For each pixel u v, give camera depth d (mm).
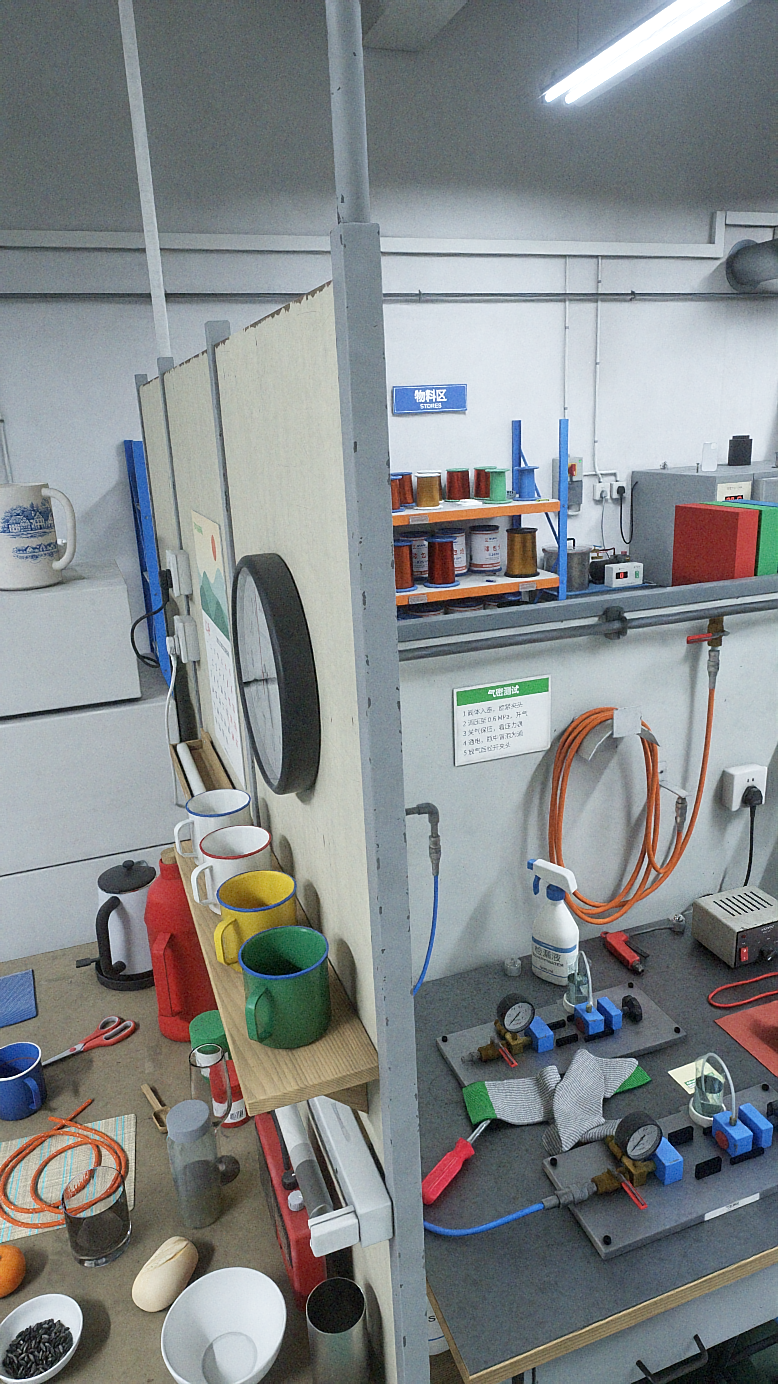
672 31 2886
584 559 4673
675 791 1768
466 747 1639
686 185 4621
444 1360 1628
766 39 4563
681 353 4866
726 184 4697
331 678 853
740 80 4572
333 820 927
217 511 1360
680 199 4629
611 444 4864
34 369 3815
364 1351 1041
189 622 1817
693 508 1916
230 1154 1401
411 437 4466
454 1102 1405
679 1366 1772
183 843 1349
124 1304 1169
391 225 4166
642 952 1746
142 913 1808
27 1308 1140
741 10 4477
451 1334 1054
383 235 4165
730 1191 1206
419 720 1595
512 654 1626
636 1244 1144
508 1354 1025
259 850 1124
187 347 4000
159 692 2083
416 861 1671
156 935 1601
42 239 3666
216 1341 1108
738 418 5102
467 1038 1525
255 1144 1418
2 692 1901
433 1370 1612
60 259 3742
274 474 959
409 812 1574
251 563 964
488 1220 1197
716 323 4892
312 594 876
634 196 4539
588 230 4502
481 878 1733
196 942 1612
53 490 1908
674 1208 1184
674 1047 1502
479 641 1548
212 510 1405
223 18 3717
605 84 3337
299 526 887
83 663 1943
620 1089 1409
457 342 4420
